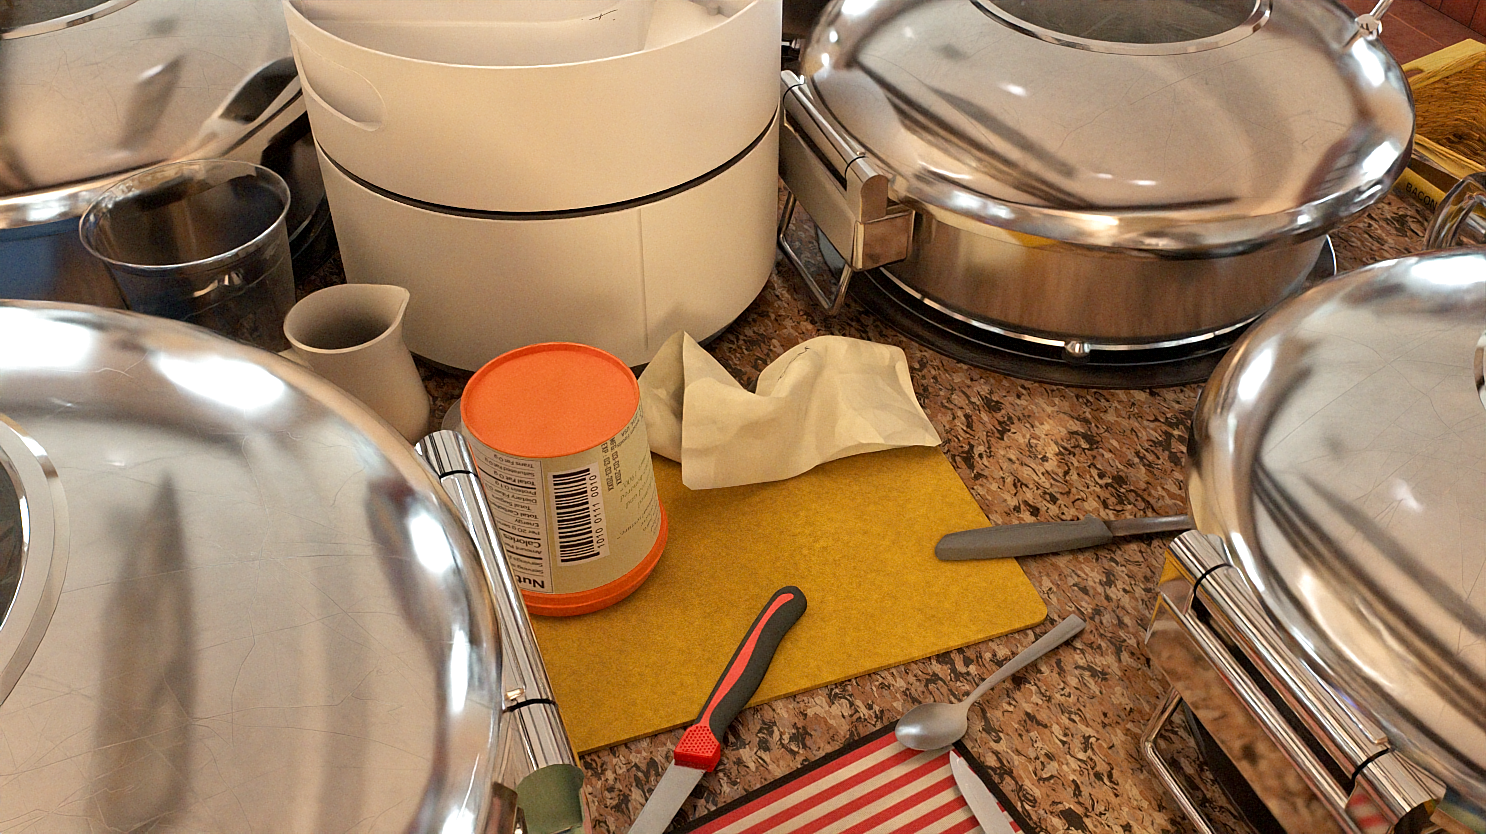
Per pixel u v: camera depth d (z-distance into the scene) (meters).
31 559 0.347
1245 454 0.616
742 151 0.843
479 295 0.826
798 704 0.698
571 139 0.756
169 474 0.386
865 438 0.813
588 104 0.744
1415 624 0.528
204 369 0.441
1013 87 0.827
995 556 0.768
